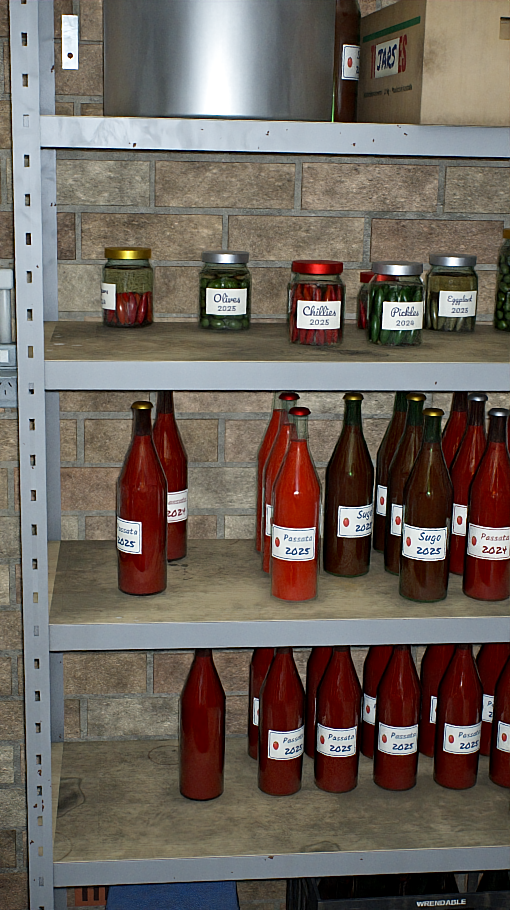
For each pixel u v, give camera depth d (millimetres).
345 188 2062
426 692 2192
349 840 1941
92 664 2218
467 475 1972
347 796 2073
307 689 2270
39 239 1638
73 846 1906
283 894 2368
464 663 2064
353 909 1961
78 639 1780
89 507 2147
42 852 1888
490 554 1876
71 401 2101
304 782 2115
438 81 1633
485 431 2189
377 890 2388
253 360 1718
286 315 2107
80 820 1980
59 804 2026
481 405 2177
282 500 1841
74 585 1929
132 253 1956
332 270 1807
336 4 1883
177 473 2015
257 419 2145
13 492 2132
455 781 2096
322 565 2050
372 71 1900
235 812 2015
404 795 2079
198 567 2026
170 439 2008
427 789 2101
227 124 1630
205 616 1815
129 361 1693
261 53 1646
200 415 2134
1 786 2261
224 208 2054
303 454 1838
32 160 1613
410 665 2061
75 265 2048
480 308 2135
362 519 1968
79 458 2130
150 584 1883
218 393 2123
